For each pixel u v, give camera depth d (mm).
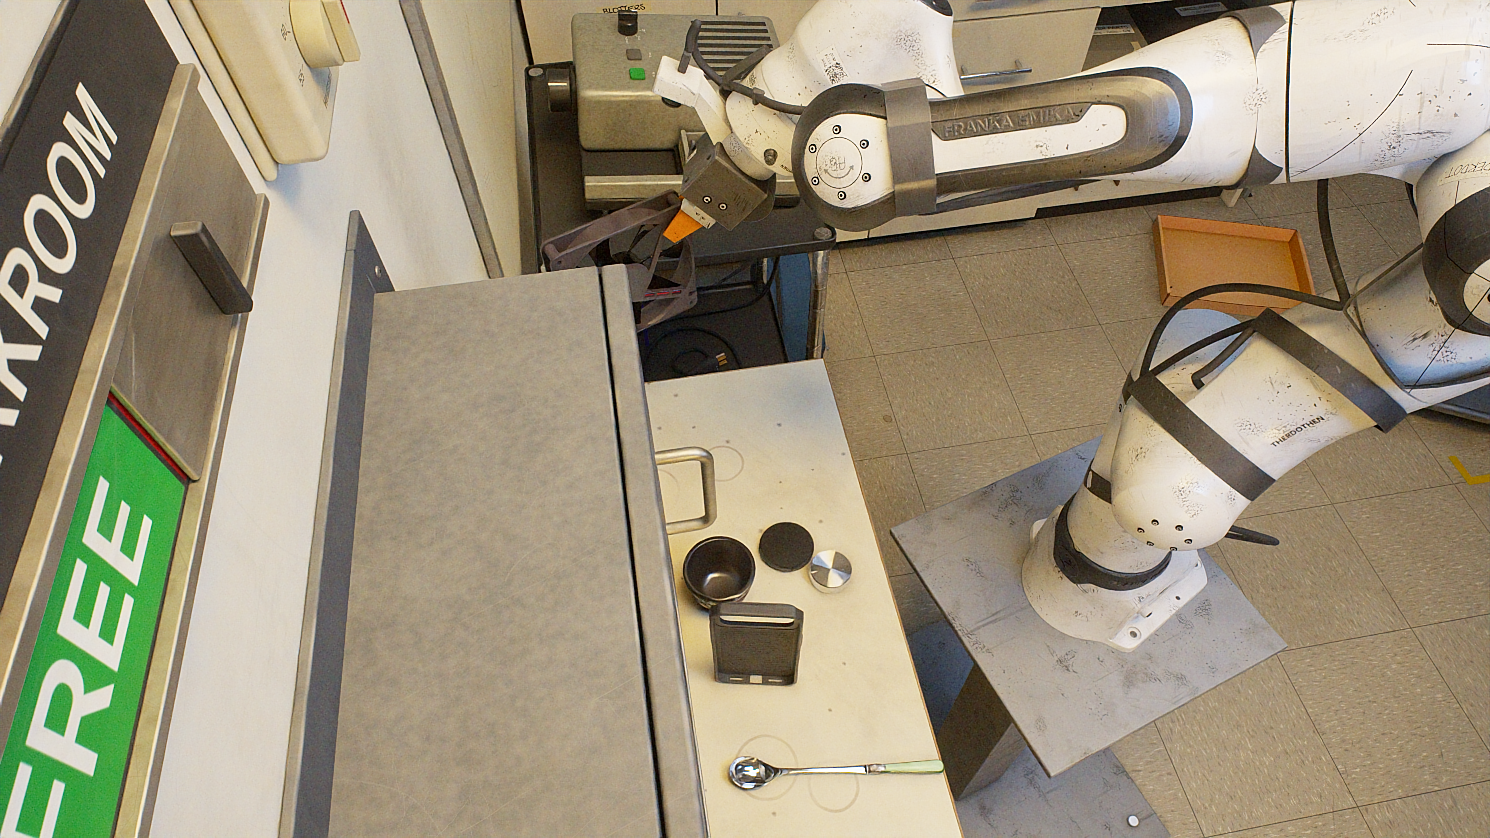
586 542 441
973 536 1163
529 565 434
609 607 421
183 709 285
